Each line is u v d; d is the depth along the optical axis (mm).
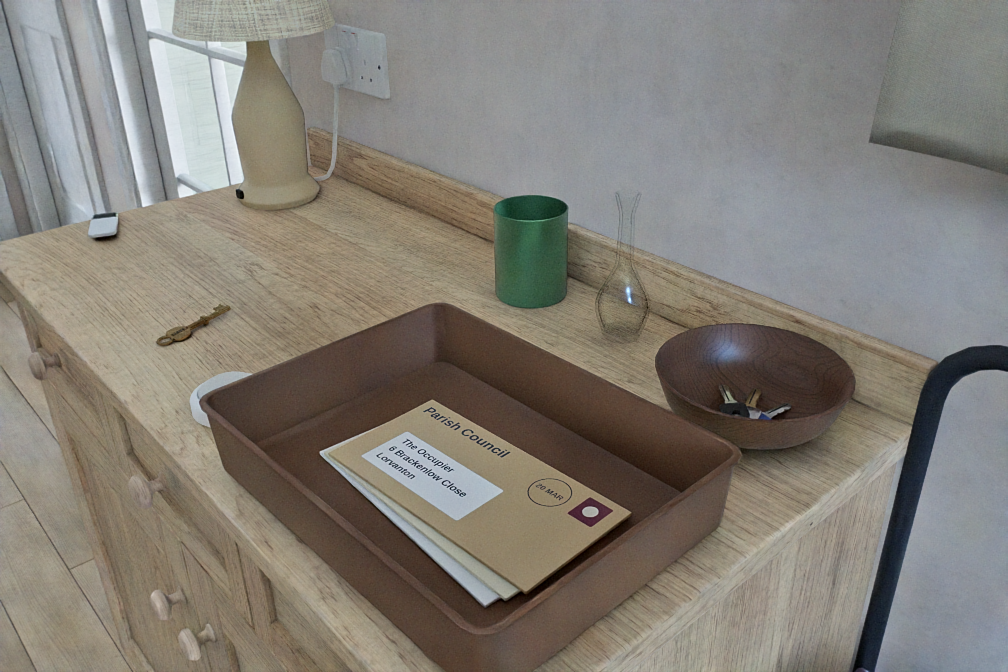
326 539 603
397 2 1151
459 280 1036
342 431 766
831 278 796
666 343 781
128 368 872
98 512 1284
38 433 2203
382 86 1223
